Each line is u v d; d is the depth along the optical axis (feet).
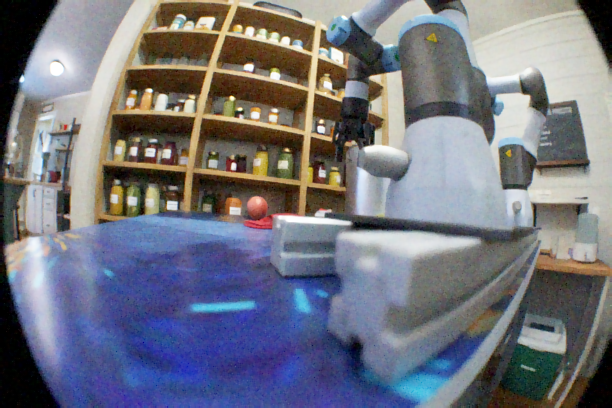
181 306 0.252
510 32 2.550
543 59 1.849
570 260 1.422
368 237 0.234
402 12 3.891
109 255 0.321
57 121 3.571
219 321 0.246
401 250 0.169
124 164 2.340
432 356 0.181
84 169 1.701
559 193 2.078
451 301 0.228
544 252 2.257
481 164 0.402
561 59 1.274
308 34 4.111
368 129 1.533
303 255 0.510
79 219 1.653
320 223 0.526
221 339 0.206
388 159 0.516
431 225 0.335
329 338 0.248
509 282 0.373
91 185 1.881
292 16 3.571
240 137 4.021
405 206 0.504
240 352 0.192
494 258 0.265
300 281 0.475
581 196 1.451
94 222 2.028
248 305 0.316
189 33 2.710
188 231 0.920
